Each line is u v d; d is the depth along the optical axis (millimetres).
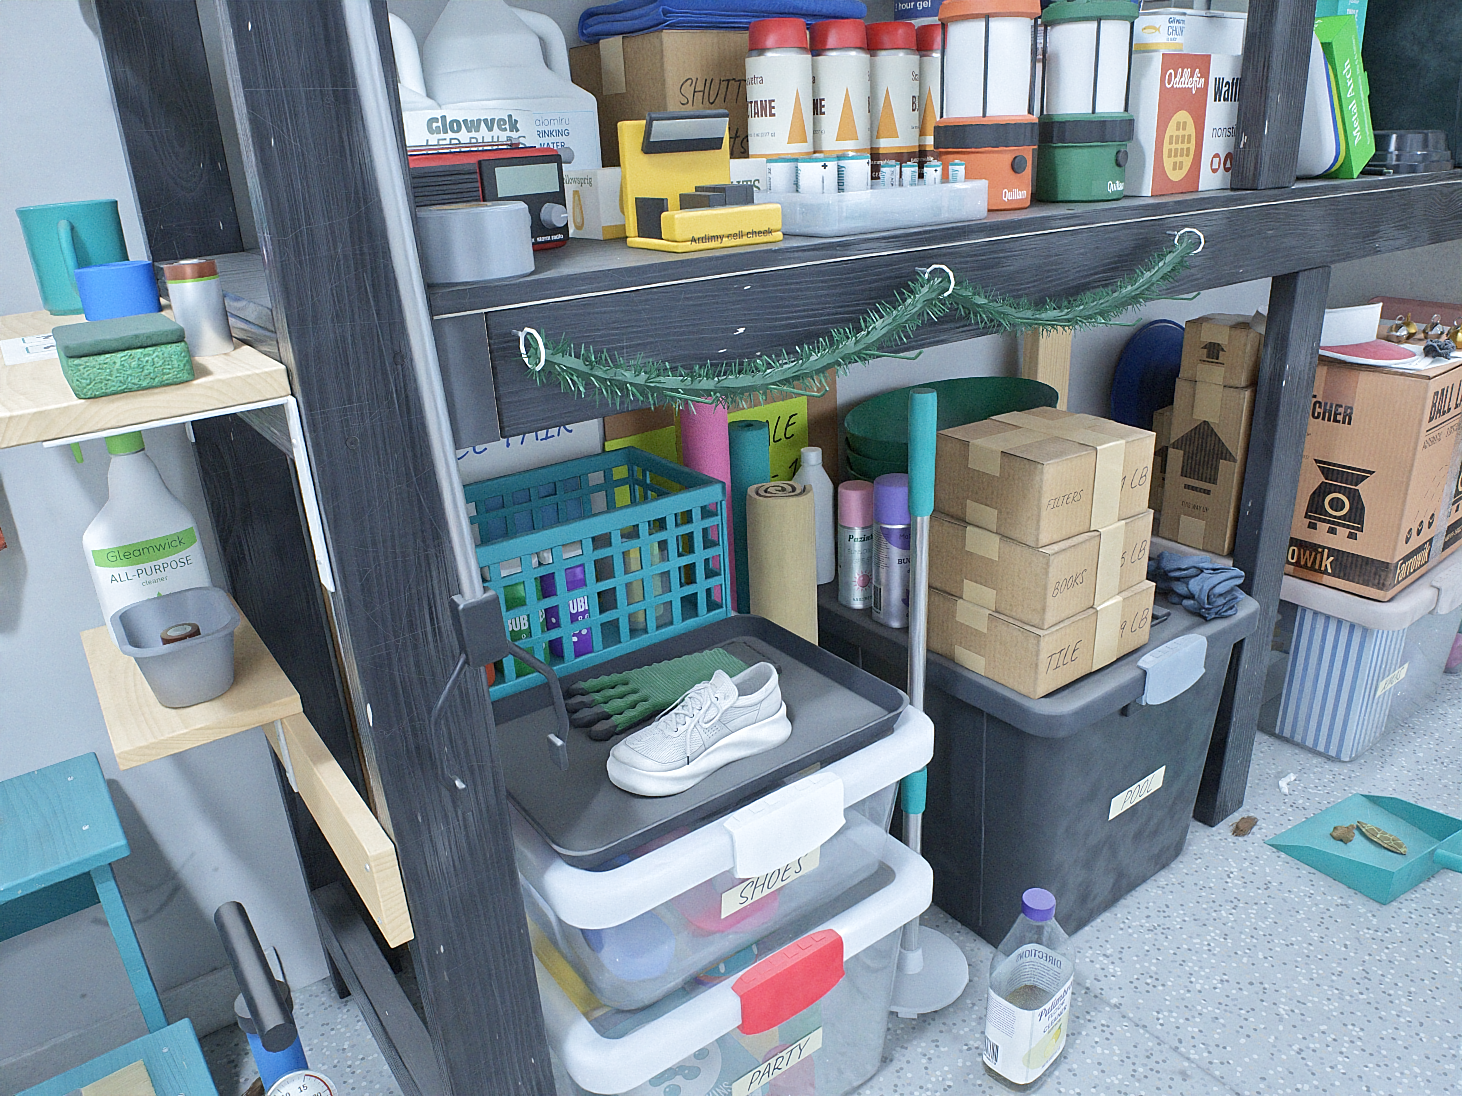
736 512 1416
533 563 1132
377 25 585
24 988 1178
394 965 1408
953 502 1243
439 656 725
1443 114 1529
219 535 1116
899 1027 1293
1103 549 1200
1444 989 1288
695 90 1093
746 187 837
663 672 1141
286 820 1317
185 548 1019
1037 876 1308
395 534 681
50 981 1193
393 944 775
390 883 758
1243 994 1306
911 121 1138
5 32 924
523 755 1028
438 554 703
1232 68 1169
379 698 707
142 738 867
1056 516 1148
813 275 833
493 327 687
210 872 1275
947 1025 1291
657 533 1174
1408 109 1565
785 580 1329
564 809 942
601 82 1162
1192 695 1386
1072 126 1064
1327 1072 1188
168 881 1246
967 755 1324
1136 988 1328
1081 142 1067
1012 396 1673
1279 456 1393
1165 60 1094
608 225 930
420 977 818
